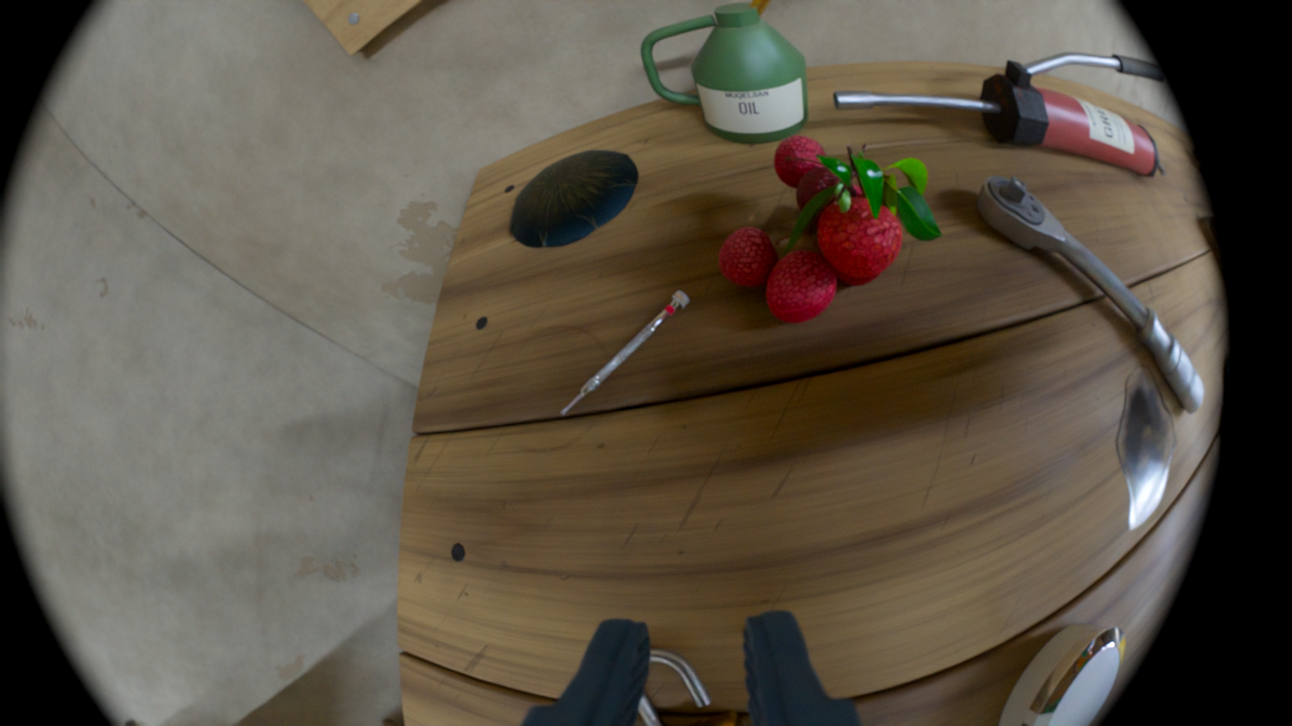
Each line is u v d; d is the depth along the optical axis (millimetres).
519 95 320
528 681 139
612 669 53
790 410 158
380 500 778
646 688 122
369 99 292
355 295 600
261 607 392
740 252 173
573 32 263
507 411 219
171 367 357
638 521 162
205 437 406
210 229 383
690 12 243
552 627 151
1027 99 106
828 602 114
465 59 276
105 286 215
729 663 117
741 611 127
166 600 207
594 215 257
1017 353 114
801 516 136
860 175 101
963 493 107
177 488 321
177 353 373
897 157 191
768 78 191
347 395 761
